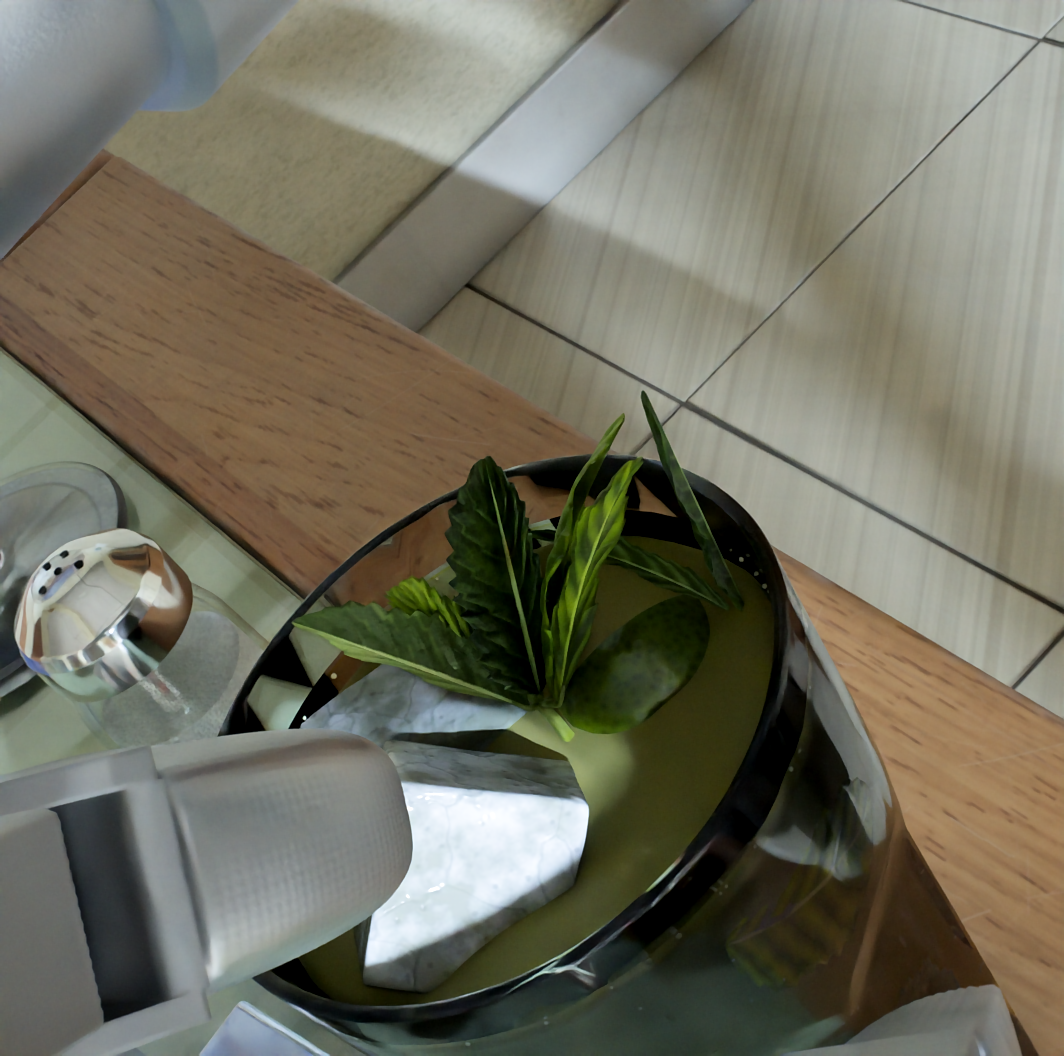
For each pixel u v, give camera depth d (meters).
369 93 1.810
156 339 0.633
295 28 1.752
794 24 1.922
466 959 0.284
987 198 1.663
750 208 1.794
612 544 0.287
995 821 0.396
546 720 0.299
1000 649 1.396
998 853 0.392
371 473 0.546
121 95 0.204
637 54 1.924
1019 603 1.411
